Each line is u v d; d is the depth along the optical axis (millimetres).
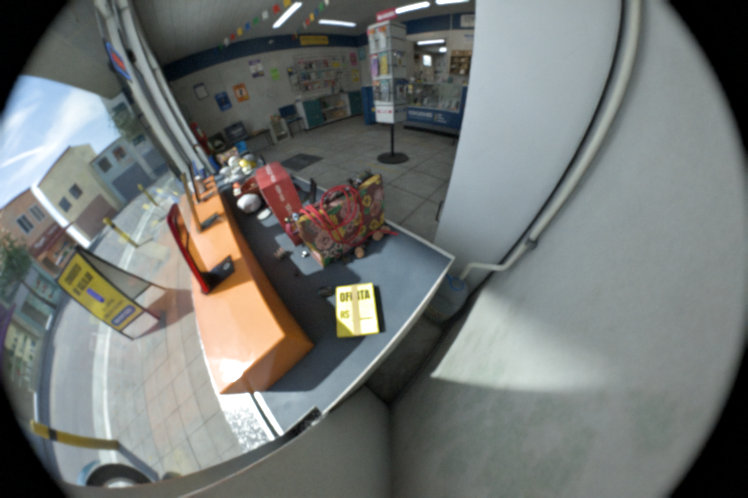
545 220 245
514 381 127
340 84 3828
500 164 334
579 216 153
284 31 2110
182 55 1217
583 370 59
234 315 216
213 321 210
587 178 149
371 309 302
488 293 472
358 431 228
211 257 305
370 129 3278
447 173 1707
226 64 1948
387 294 334
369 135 2933
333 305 330
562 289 137
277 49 2401
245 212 563
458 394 217
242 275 264
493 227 456
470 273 652
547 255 214
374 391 618
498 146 311
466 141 360
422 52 5114
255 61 2296
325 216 324
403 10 1766
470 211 487
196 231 387
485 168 370
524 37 123
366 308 304
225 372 162
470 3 1219
